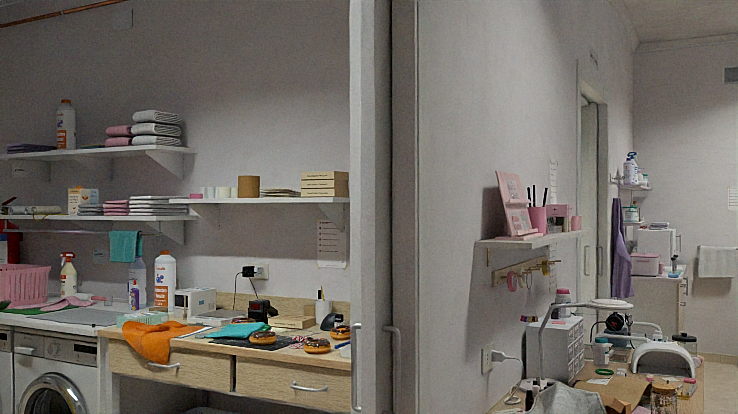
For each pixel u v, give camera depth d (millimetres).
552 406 1783
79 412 2705
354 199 1567
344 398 2088
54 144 3693
